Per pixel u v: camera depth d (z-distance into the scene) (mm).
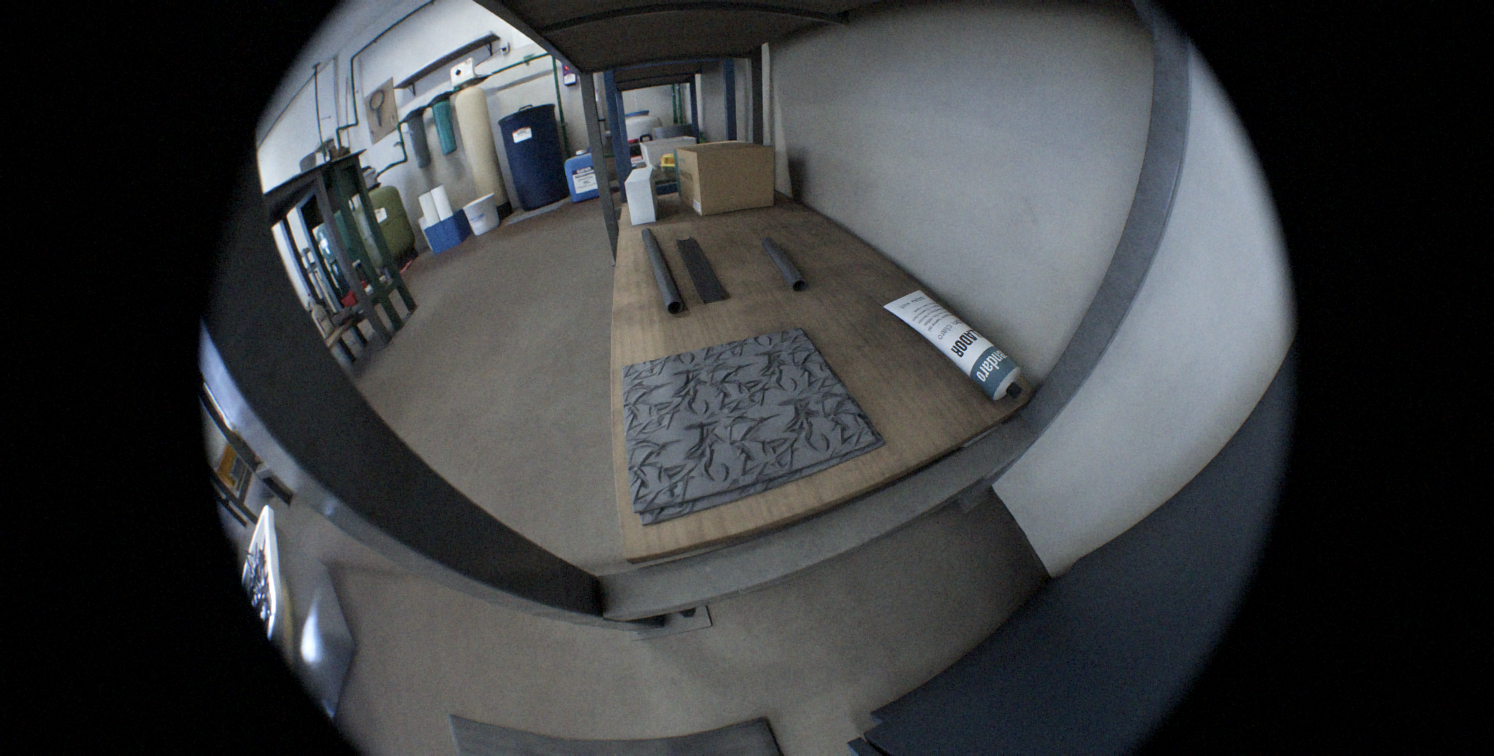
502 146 1835
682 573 215
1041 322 310
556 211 1821
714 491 241
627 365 359
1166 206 83
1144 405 173
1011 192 294
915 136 411
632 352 375
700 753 191
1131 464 188
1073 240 232
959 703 138
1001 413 290
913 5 253
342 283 1361
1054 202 239
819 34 488
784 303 442
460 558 82
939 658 262
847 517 246
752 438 277
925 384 327
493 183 1783
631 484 244
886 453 269
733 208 763
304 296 1230
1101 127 134
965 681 172
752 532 234
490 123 1531
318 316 477
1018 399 303
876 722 206
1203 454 86
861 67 439
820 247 586
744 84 973
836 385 319
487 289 1031
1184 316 111
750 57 674
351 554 252
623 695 246
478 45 1052
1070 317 265
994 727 78
